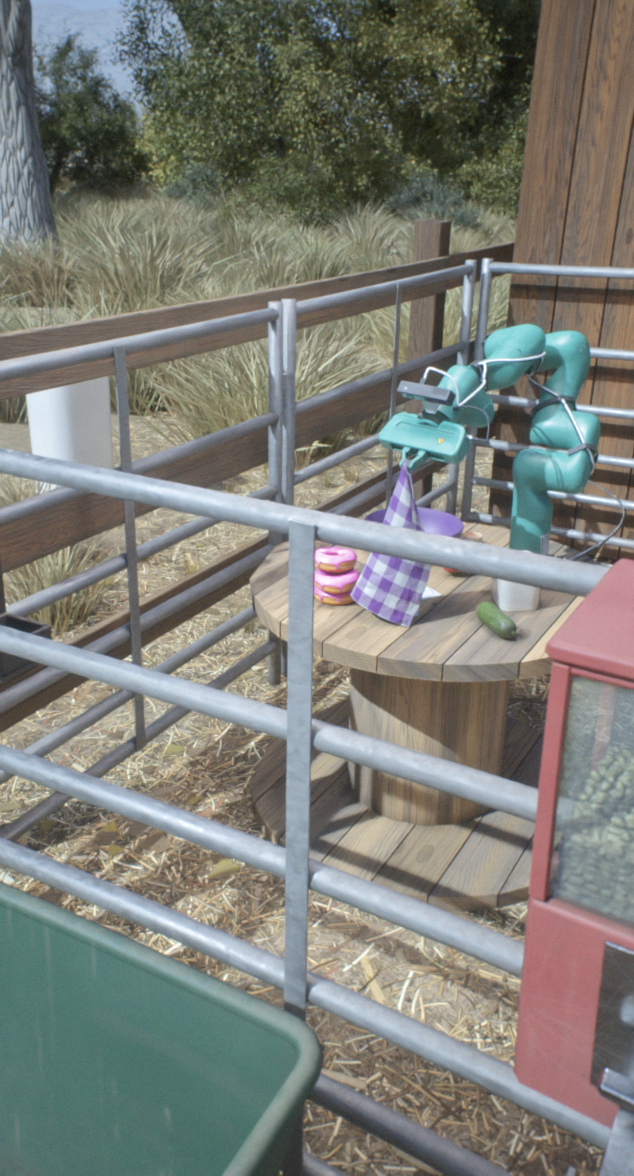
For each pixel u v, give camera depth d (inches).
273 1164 44.06
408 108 908.00
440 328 165.41
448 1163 55.97
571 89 149.10
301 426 130.33
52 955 50.75
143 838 99.52
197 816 58.84
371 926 88.88
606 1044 34.19
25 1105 52.55
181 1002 47.16
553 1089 36.10
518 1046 36.51
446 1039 54.14
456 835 98.12
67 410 181.48
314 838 97.23
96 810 103.64
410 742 96.35
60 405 180.89
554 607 92.37
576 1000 34.42
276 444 116.26
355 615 90.00
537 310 160.71
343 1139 70.92
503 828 99.33
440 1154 56.23
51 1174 52.09
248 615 118.51
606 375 158.65
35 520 91.98
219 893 92.40
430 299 161.67
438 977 83.85
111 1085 49.69
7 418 250.37
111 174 1085.81
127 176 1075.84
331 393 125.23
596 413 157.19
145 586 156.94
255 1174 38.99
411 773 48.82
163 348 102.83
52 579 141.57
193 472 111.58
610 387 158.92
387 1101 73.54
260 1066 45.37
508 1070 52.61
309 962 84.99
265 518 48.31
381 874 92.67
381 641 85.23
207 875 94.61
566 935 33.78
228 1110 46.46
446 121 889.48
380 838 97.42
